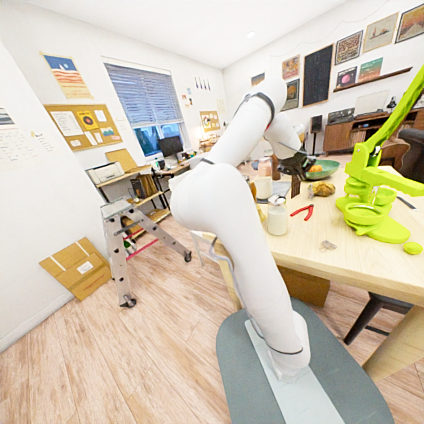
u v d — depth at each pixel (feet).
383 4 7.248
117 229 3.232
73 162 4.198
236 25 7.793
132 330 3.217
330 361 1.541
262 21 7.956
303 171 1.591
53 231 3.997
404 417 1.590
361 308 2.601
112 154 6.690
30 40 4.456
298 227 1.570
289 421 1.260
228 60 11.569
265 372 1.570
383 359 1.425
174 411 2.051
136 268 5.031
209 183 0.488
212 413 1.961
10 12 4.095
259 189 2.172
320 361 1.561
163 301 3.698
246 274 0.643
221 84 13.228
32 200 3.621
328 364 1.526
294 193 2.128
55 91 5.046
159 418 2.021
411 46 7.431
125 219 6.757
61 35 4.985
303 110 11.369
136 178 7.375
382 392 1.776
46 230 3.881
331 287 3.050
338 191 2.015
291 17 8.169
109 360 2.793
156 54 7.930
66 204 4.170
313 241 1.352
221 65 12.147
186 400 2.123
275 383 1.482
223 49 9.826
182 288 3.919
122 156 6.996
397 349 1.261
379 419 1.173
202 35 7.933
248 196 0.593
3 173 3.214
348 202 1.648
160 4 5.559
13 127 3.252
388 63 8.104
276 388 1.450
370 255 1.091
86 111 5.790
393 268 0.967
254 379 1.563
